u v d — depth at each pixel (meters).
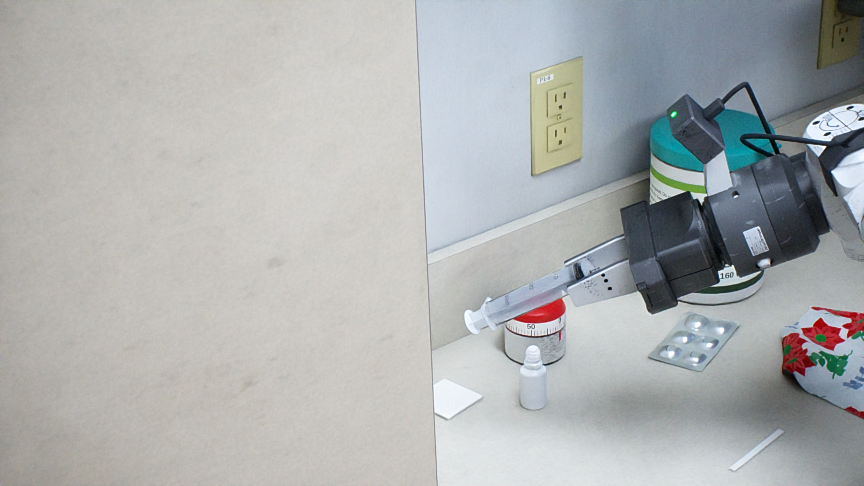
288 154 0.894
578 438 1.484
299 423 0.968
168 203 0.855
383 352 0.992
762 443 1.463
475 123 1.593
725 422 1.499
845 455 1.444
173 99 0.835
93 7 0.788
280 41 0.864
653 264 1.324
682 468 1.435
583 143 1.700
